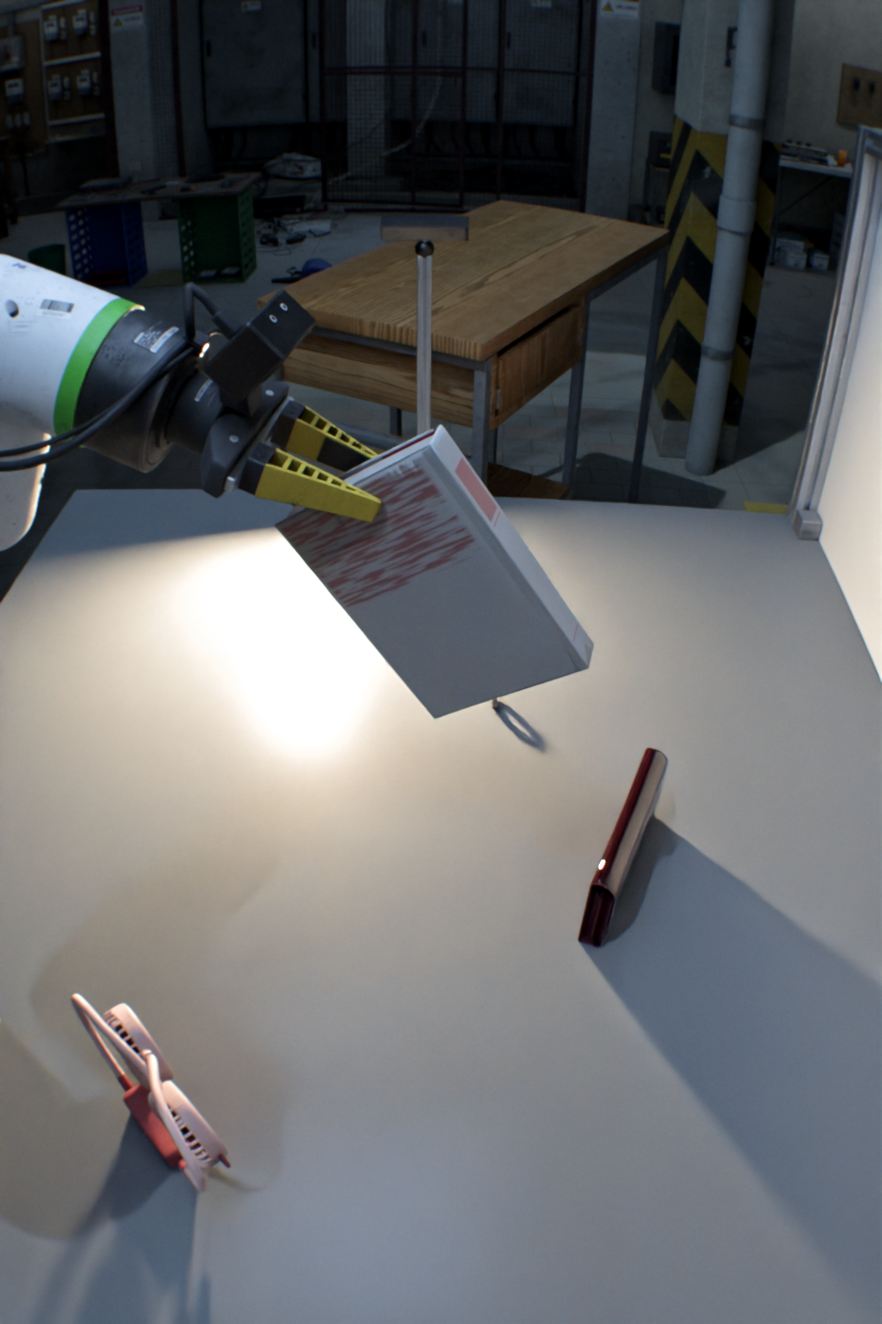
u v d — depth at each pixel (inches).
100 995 33.02
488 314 64.72
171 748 43.50
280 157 258.63
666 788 42.12
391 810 40.98
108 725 44.54
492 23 239.93
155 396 21.22
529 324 65.48
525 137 279.10
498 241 80.72
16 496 24.24
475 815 40.85
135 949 34.81
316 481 22.46
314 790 41.77
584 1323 23.80
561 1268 25.43
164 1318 23.28
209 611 51.68
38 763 42.36
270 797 41.37
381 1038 32.38
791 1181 27.38
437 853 39.19
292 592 53.12
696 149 100.85
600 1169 28.29
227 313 21.04
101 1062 30.76
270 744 43.91
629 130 218.92
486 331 61.99
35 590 53.10
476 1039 32.42
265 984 33.98
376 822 40.44
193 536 57.55
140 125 221.77
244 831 39.81
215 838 39.44
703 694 47.05
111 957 34.43
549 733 44.82
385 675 47.83
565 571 55.12
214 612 51.61
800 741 44.44
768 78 90.63
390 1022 32.92
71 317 20.88
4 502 23.99
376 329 63.69
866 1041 31.60
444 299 67.19
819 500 58.48
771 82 93.76
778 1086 30.44
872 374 48.93
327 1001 33.53
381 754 43.59
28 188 291.34
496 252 77.73
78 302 21.13
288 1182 27.73
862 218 46.00
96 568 54.86
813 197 225.58
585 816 40.85
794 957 34.88
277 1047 31.89
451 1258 25.76
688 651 49.67
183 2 224.14
